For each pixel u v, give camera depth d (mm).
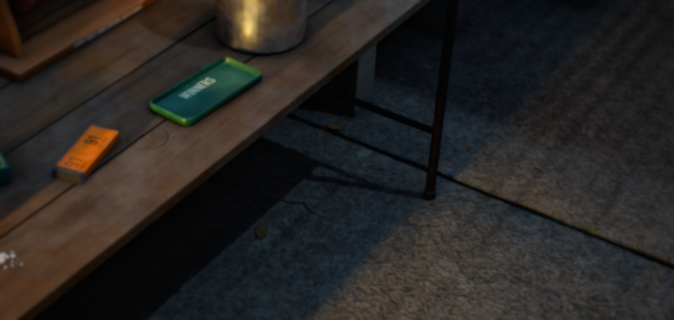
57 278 1684
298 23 2201
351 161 3226
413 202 3097
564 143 3358
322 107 3428
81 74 2111
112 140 1934
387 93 3508
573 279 2892
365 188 3135
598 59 3740
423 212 3066
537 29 3870
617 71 3689
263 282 2818
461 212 3076
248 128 2008
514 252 2960
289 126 3341
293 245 2930
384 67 3626
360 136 3325
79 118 2002
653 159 3318
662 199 3172
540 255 2958
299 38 2224
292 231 2978
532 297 2831
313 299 2779
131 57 2167
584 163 3283
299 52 2216
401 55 3688
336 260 2895
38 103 2030
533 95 3547
